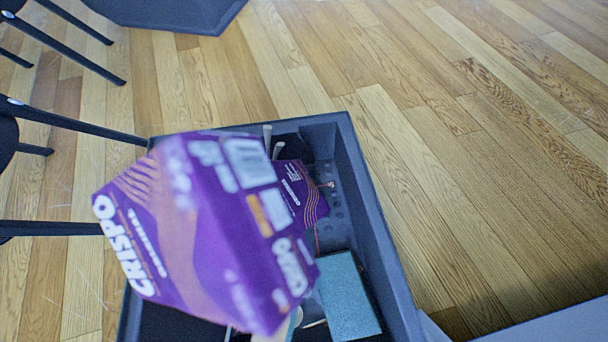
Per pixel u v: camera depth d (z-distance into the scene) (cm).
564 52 56.1
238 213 10.8
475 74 54.4
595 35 58.2
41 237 42.0
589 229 37.7
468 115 49.2
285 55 61.0
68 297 37.2
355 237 38.6
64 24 73.5
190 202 9.7
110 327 35.0
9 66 65.2
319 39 63.3
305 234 39.4
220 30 65.8
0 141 26.3
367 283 35.5
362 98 52.9
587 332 20.4
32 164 49.5
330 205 41.5
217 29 65.0
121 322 18.9
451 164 44.2
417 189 42.3
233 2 69.6
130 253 17.5
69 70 63.0
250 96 55.0
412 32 62.5
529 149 44.8
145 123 53.0
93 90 58.9
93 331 34.9
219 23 65.5
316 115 27.6
